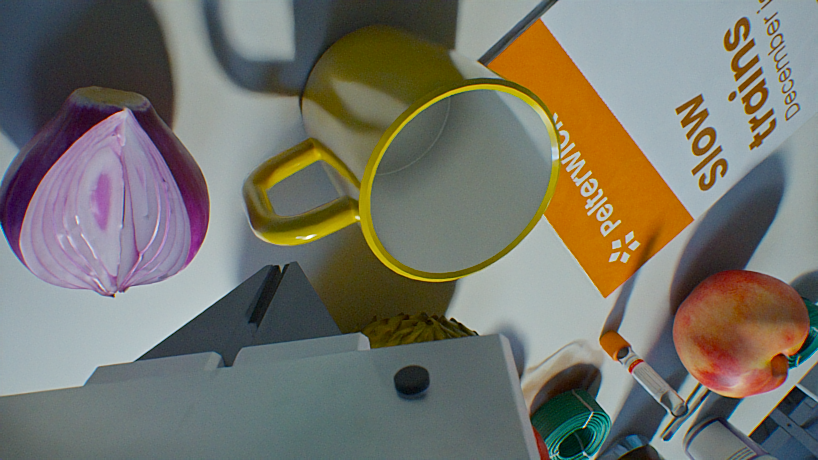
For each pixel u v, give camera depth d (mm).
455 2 287
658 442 584
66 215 213
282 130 284
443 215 275
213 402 106
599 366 481
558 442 465
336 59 256
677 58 353
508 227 252
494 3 295
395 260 227
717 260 475
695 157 400
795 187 469
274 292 170
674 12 335
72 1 227
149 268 239
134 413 106
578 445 491
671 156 391
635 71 345
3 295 270
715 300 436
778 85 398
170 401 107
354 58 247
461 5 288
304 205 307
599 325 455
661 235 426
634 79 347
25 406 112
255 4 252
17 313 276
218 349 140
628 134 366
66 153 203
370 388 103
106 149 213
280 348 131
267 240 224
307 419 98
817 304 576
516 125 251
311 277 330
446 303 381
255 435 96
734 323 424
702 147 398
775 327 413
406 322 313
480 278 382
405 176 306
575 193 373
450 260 249
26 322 280
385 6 274
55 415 108
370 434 93
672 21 338
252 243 306
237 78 264
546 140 232
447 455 87
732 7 350
